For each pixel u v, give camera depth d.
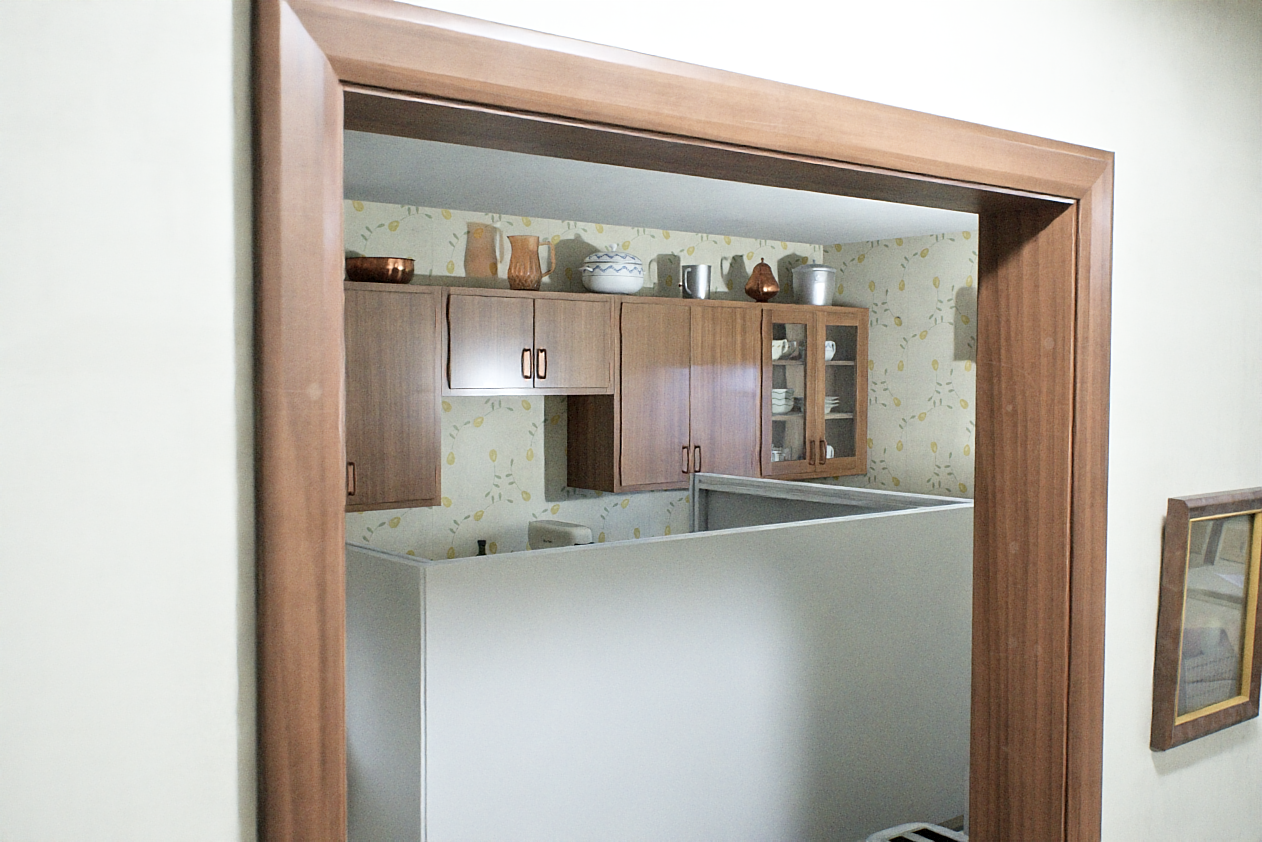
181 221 0.744
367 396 4.097
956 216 4.777
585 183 3.965
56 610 0.708
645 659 2.145
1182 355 1.497
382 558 1.958
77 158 0.707
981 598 1.443
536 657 1.998
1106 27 1.368
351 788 2.059
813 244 5.868
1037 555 1.384
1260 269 1.616
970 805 1.461
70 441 0.709
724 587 2.259
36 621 0.701
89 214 0.712
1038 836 1.391
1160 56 1.442
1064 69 1.320
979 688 1.448
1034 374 1.382
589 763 2.075
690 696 2.215
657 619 2.159
